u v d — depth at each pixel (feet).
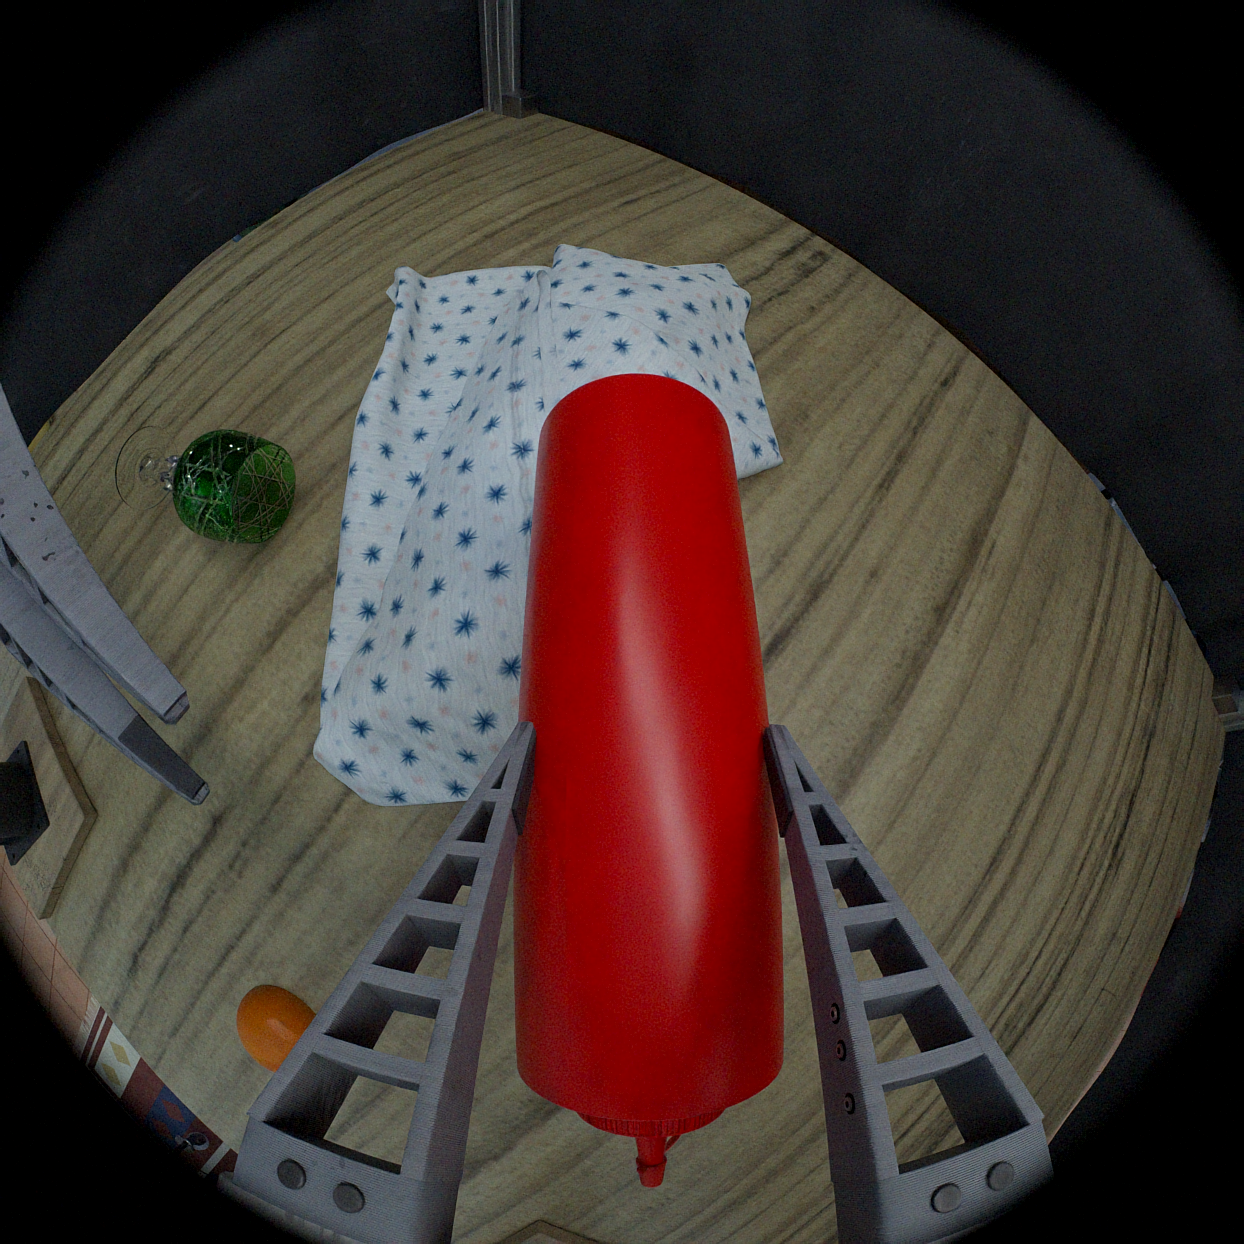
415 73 1.180
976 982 0.896
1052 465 1.321
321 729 0.831
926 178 1.010
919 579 1.134
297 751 0.895
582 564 0.419
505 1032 0.800
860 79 0.847
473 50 1.231
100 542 0.929
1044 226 0.884
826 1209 0.683
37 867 0.631
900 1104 0.794
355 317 1.166
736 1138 0.759
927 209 1.097
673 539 0.420
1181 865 1.023
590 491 0.448
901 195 1.128
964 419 1.299
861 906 0.239
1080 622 1.179
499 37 1.141
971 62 0.589
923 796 1.005
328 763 0.827
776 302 1.318
